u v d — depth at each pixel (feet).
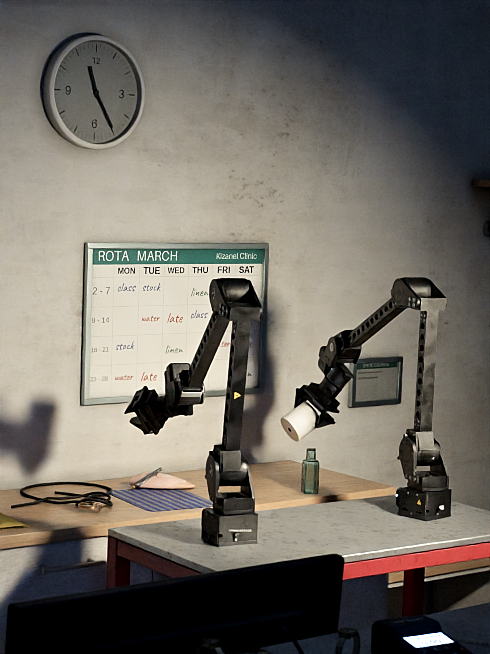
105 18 13.604
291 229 15.102
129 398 14.066
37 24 13.203
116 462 14.117
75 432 13.820
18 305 13.349
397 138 15.833
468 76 16.362
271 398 15.150
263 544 11.167
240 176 14.665
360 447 15.927
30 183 13.307
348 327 15.671
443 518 12.256
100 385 13.903
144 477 13.545
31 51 13.192
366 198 15.654
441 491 12.232
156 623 6.790
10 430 13.417
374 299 15.850
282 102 14.886
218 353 14.672
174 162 14.192
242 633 7.008
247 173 14.712
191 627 6.860
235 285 11.169
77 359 13.761
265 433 15.146
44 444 13.638
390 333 16.031
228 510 11.099
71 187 13.557
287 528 11.712
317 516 12.172
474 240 16.649
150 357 14.203
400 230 15.979
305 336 15.338
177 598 6.836
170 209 14.215
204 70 14.298
